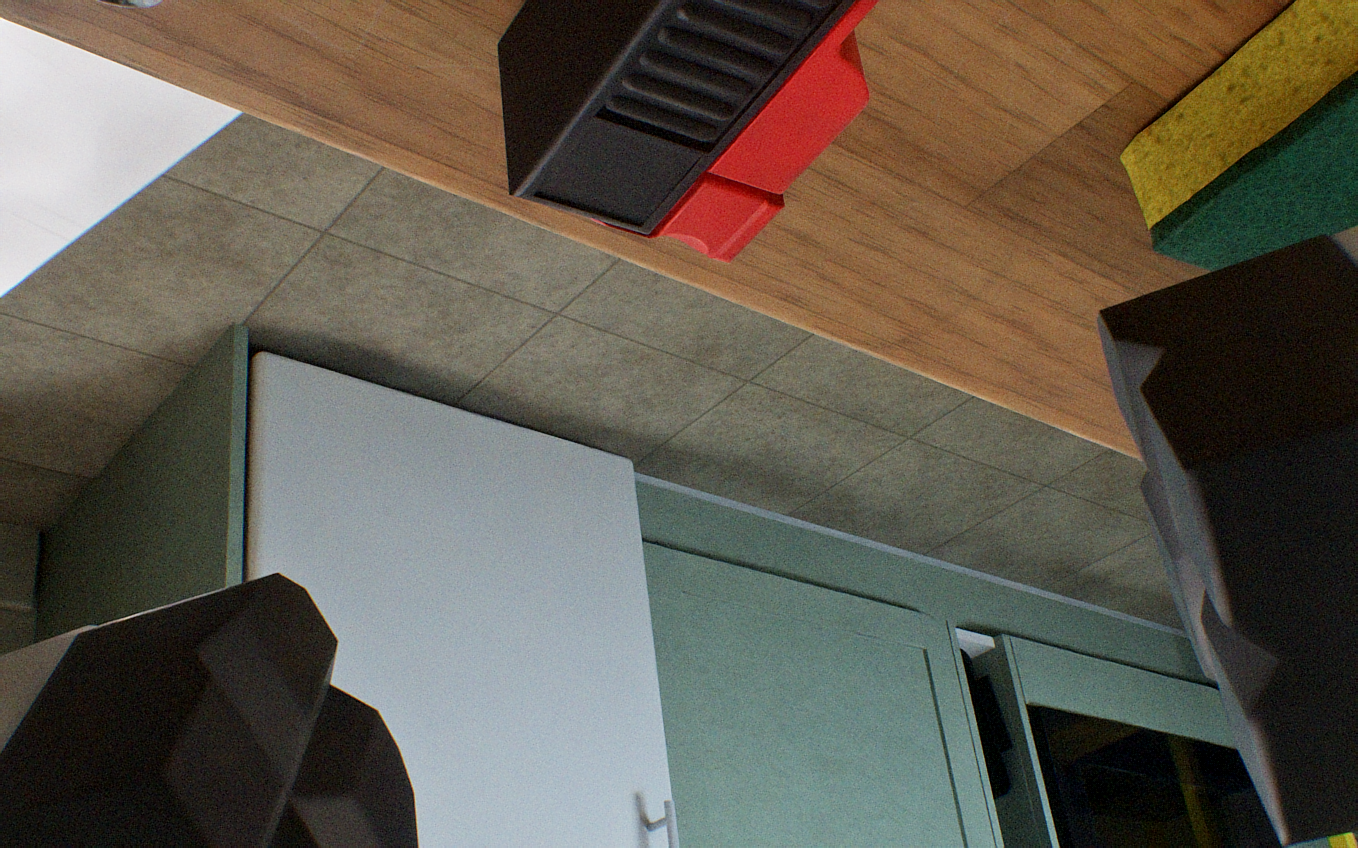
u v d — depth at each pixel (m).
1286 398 0.054
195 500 1.776
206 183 1.609
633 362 1.989
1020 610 2.699
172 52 0.241
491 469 1.946
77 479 2.073
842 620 2.274
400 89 0.254
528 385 2.006
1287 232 0.275
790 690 2.145
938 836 2.201
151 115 0.487
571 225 0.289
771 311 0.320
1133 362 0.063
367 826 0.076
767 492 2.333
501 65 0.243
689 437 2.167
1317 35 0.255
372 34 0.243
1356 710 0.057
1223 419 0.055
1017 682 2.480
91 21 0.234
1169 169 0.275
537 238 1.750
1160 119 0.279
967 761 2.307
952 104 0.272
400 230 1.710
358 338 1.874
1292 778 0.059
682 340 1.959
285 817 0.071
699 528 2.268
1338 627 0.056
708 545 2.263
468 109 0.259
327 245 1.718
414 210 1.684
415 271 1.776
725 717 2.042
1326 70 0.253
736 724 2.048
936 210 0.298
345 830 0.075
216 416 1.789
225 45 0.241
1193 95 0.273
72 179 0.507
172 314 1.791
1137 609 2.900
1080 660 2.625
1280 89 0.259
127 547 1.913
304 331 1.849
